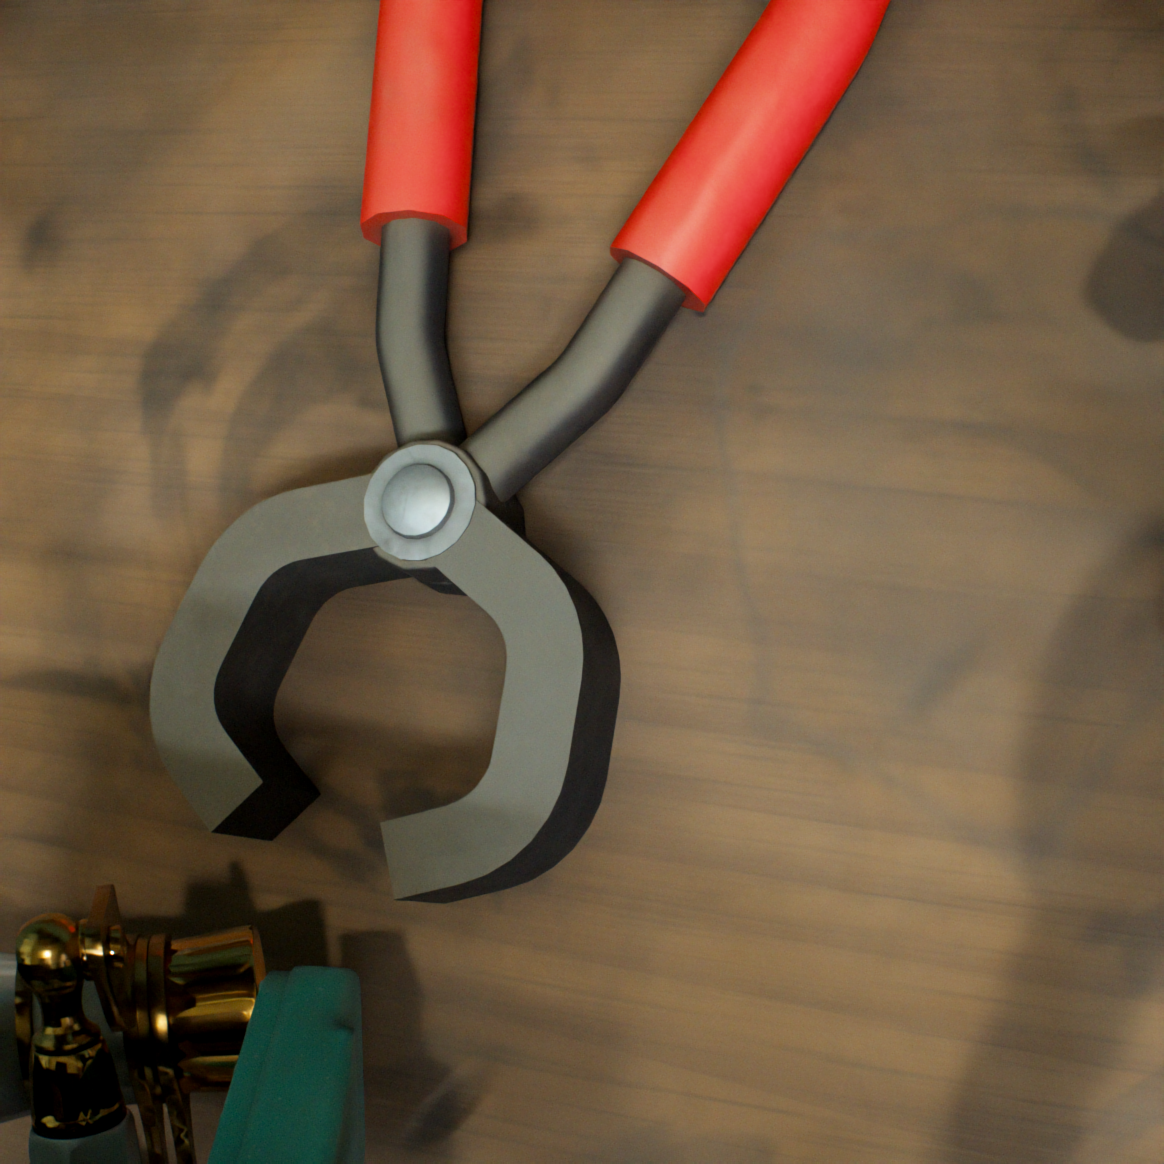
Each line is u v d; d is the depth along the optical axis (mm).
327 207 300
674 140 282
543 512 275
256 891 277
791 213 272
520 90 293
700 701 260
